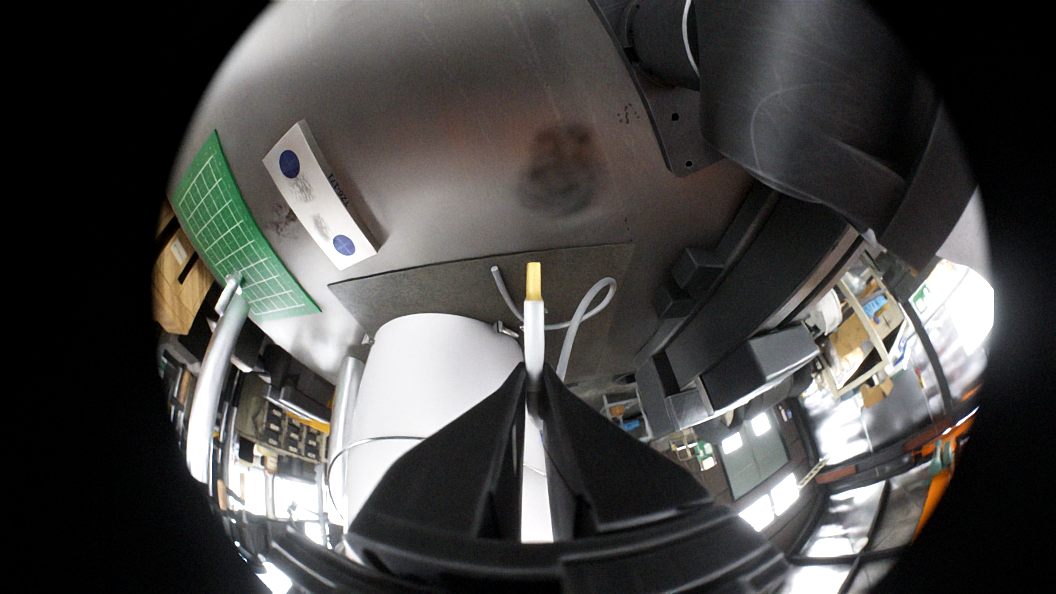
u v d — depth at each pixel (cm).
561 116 13.0
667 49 6.7
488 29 7.8
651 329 37.1
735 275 23.7
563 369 16.1
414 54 7.7
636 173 17.1
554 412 6.0
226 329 9.6
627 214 20.0
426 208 15.7
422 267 19.5
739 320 23.2
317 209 11.5
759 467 543.0
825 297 92.3
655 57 8.0
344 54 5.5
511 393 6.8
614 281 23.7
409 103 9.9
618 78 11.4
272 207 9.8
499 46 8.8
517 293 24.7
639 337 38.4
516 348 30.0
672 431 31.0
